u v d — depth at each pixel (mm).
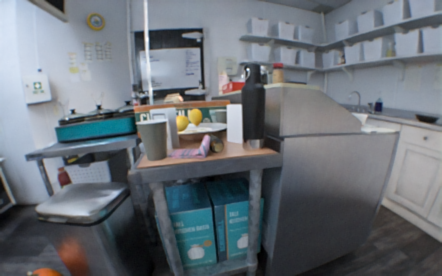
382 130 741
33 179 1637
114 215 715
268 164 535
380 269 943
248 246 715
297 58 2667
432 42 1051
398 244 1110
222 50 2515
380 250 1091
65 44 1518
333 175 690
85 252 663
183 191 759
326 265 1047
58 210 606
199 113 827
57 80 1572
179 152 536
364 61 1883
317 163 641
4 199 1381
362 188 787
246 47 2567
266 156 523
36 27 1196
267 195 744
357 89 2347
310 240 800
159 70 2388
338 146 644
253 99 498
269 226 757
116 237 713
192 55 2413
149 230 1197
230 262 759
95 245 644
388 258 1010
